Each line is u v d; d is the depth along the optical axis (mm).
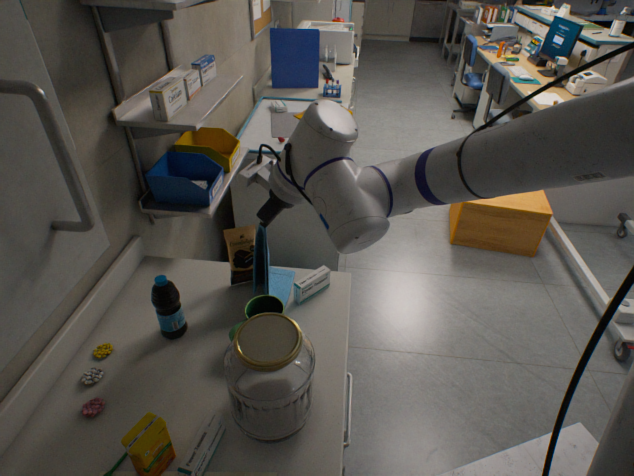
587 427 1702
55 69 769
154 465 650
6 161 299
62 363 822
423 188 642
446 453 1593
